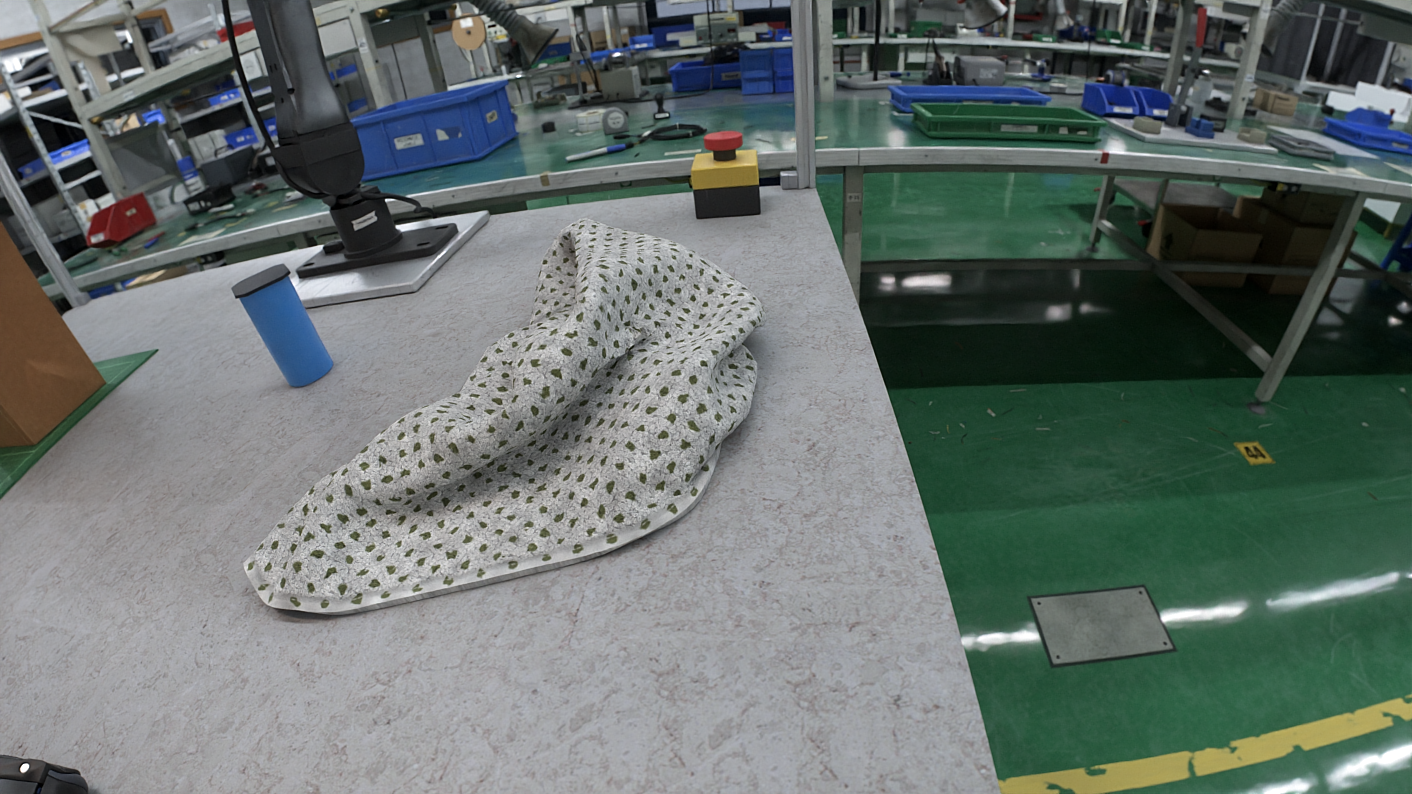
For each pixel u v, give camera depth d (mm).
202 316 551
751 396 321
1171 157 1043
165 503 299
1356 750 775
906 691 194
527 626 226
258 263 677
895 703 191
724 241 529
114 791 160
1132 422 1568
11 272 342
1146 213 2940
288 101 439
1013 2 4035
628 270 327
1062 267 2084
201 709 192
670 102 1782
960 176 3525
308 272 557
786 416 320
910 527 252
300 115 444
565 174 1133
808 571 239
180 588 245
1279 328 1923
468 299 482
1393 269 2349
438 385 376
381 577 243
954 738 178
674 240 542
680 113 1576
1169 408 1603
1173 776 830
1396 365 1680
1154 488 1362
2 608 230
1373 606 991
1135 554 1214
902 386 1787
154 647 216
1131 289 2214
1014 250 2559
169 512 292
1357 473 1302
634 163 1124
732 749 183
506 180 1140
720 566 244
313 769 176
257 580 236
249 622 229
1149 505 1321
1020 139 1134
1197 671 973
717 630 220
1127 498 1347
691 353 301
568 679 207
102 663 207
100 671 203
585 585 241
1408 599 980
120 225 1517
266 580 237
